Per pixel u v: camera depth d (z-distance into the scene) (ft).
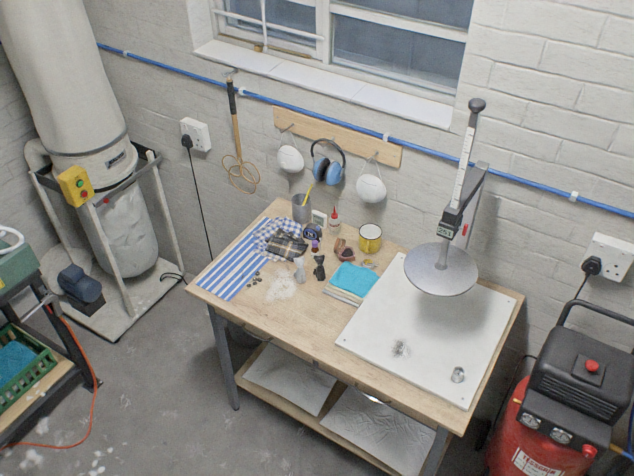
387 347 5.743
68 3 6.477
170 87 7.488
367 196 6.298
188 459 8.005
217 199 8.545
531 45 4.601
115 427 8.381
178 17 6.600
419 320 5.985
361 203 6.859
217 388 8.820
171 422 8.420
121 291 9.054
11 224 9.057
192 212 9.188
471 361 5.605
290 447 8.103
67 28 6.533
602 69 4.422
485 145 5.411
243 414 8.491
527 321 6.566
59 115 7.084
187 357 9.249
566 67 4.559
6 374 7.992
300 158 6.718
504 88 4.952
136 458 8.031
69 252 9.272
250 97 6.771
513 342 6.919
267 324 6.056
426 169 5.984
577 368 5.251
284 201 7.544
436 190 6.088
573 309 6.079
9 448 8.183
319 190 7.134
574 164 5.037
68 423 8.444
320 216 7.005
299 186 7.300
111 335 9.301
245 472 7.854
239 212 8.438
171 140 8.240
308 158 6.878
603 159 4.865
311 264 6.690
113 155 7.812
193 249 9.963
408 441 7.004
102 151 7.632
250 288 6.433
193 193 8.811
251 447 8.114
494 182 5.617
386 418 7.227
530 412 5.416
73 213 10.083
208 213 8.937
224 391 8.780
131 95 8.087
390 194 6.499
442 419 5.225
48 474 7.894
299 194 7.159
